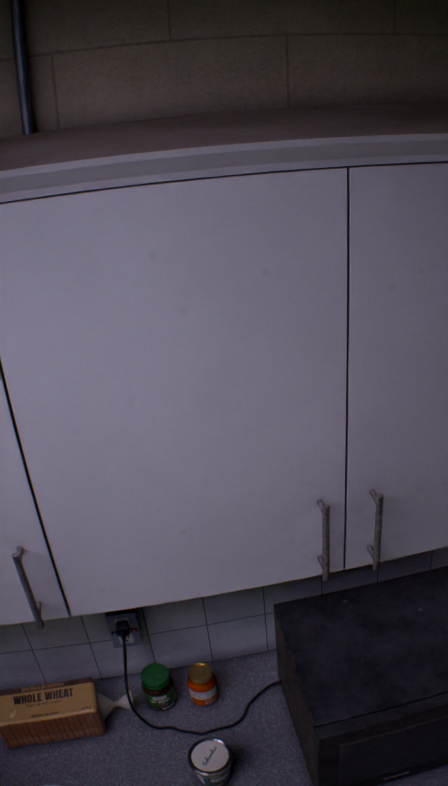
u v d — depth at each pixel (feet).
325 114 3.552
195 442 3.431
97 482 3.391
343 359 3.435
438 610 4.990
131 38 3.492
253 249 3.070
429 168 3.104
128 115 3.679
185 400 3.314
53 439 3.226
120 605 3.785
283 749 4.910
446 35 3.901
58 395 3.135
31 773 4.604
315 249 3.144
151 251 2.956
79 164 2.641
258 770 4.736
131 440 3.335
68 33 3.390
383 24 3.788
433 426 3.767
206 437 3.434
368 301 3.328
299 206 3.035
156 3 3.439
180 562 3.747
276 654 5.795
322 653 4.673
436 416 3.741
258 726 5.112
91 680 5.085
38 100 3.509
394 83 3.967
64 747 4.857
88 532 3.510
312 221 3.081
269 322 3.246
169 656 5.569
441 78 4.018
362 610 5.032
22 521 3.381
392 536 4.060
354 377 3.497
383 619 4.941
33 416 3.147
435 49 3.927
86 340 3.055
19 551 3.408
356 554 4.051
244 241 3.043
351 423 3.617
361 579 5.697
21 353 3.000
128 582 3.723
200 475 3.524
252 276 3.125
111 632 5.073
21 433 3.169
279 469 3.631
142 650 5.463
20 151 2.971
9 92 3.444
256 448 3.537
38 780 4.552
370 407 3.603
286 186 2.980
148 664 5.557
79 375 3.119
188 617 5.411
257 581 3.951
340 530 3.931
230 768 4.752
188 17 3.517
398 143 2.949
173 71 3.633
